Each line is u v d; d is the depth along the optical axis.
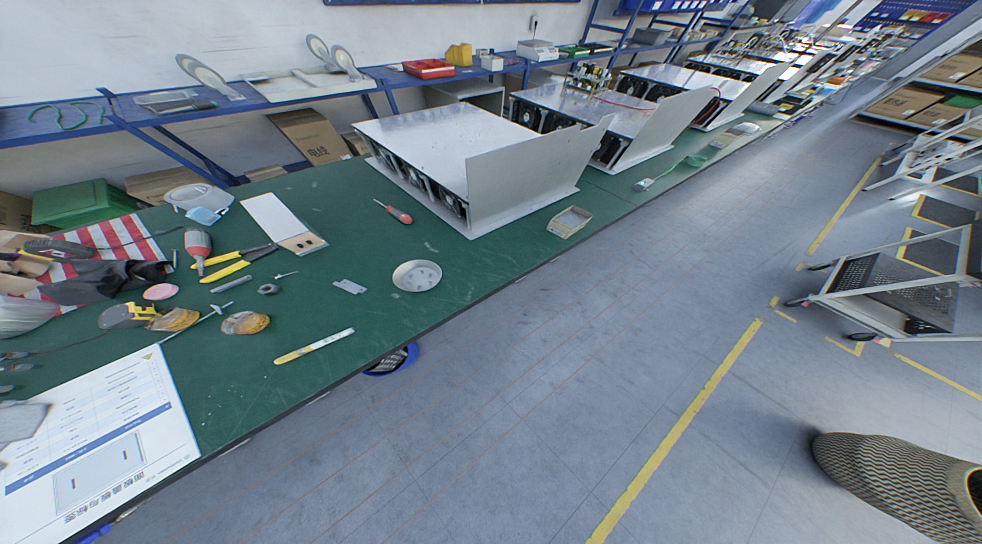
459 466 0.850
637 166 0.746
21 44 0.915
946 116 2.805
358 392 0.977
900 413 1.026
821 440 0.900
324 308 0.405
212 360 0.347
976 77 2.550
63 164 1.207
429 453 0.869
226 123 1.417
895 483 0.705
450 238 0.519
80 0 0.909
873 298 1.064
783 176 2.220
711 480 0.860
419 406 0.957
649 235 1.639
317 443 0.871
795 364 1.135
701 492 0.839
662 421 0.965
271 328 0.380
